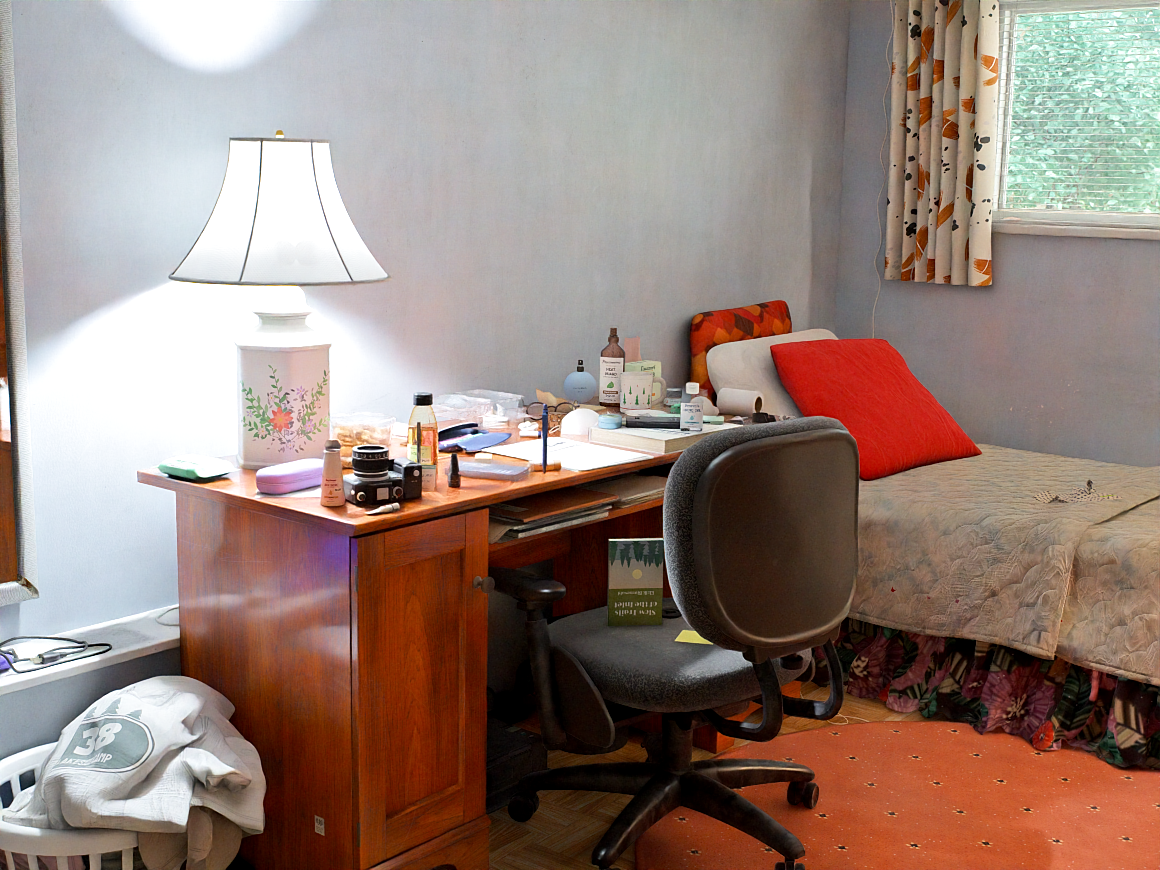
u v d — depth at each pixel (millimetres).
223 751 2459
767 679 2568
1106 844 2918
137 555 2911
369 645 2456
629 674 2654
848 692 3774
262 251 2651
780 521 2563
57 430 2737
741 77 4356
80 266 2732
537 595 2661
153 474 2741
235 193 2707
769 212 4569
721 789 2825
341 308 3248
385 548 2457
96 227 2748
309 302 3174
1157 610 3291
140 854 2276
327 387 2836
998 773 3267
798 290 4764
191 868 2358
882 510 3737
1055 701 3448
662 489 3115
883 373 4295
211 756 2379
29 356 2674
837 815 3035
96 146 2726
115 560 2873
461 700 2660
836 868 2797
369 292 3307
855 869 2795
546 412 2774
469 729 2682
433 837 2643
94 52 2697
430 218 3427
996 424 4648
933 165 4554
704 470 2490
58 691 2617
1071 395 4479
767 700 2567
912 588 3663
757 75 4421
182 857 2313
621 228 3996
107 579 2864
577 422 3267
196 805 2302
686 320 4291
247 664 2637
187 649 2754
